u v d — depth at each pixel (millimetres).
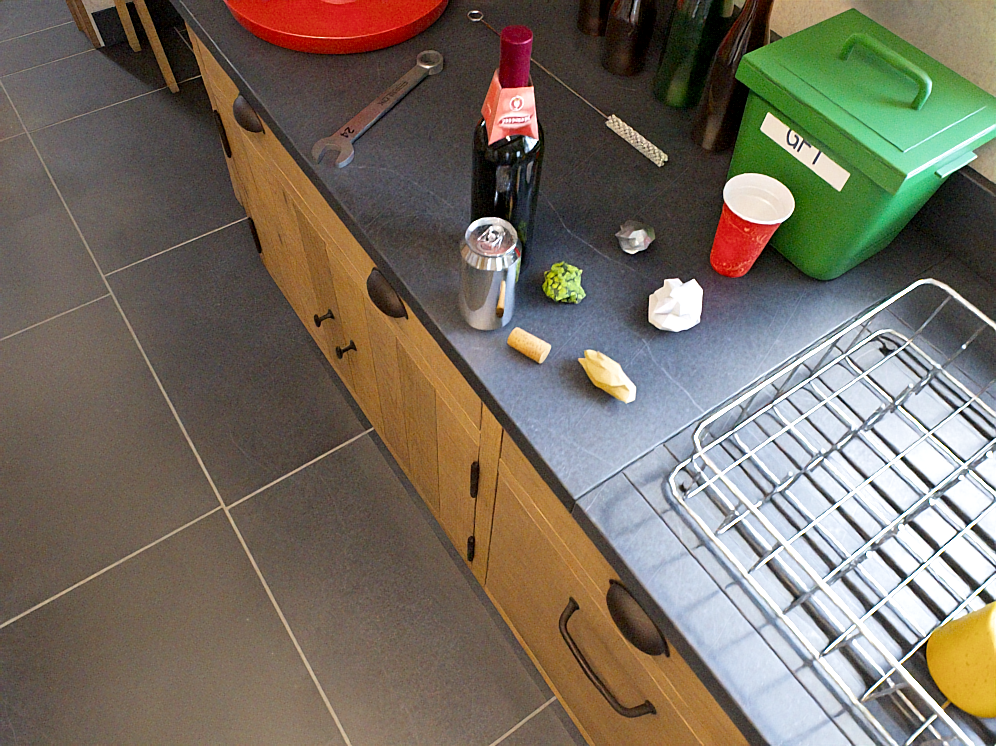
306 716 1454
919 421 817
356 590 1593
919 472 782
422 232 938
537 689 1500
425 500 1583
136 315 1966
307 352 1925
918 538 747
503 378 822
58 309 1965
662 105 1099
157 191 2219
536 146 747
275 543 1642
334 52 1124
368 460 1763
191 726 1435
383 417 1549
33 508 1662
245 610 1560
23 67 2511
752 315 887
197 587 1582
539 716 1472
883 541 665
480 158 756
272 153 1294
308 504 1696
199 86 2497
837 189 809
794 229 899
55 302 1977
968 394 827
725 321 880
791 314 891
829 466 774
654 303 867
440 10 1179
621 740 1154
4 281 2008
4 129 2339
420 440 1360
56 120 2372
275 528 1661
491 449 1022
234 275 2055
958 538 733
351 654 1521
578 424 794
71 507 1667
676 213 976
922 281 794
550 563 1037
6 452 1733
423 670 1510
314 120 1046
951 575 720
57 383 1841
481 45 1162
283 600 1575
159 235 2124
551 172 1009
